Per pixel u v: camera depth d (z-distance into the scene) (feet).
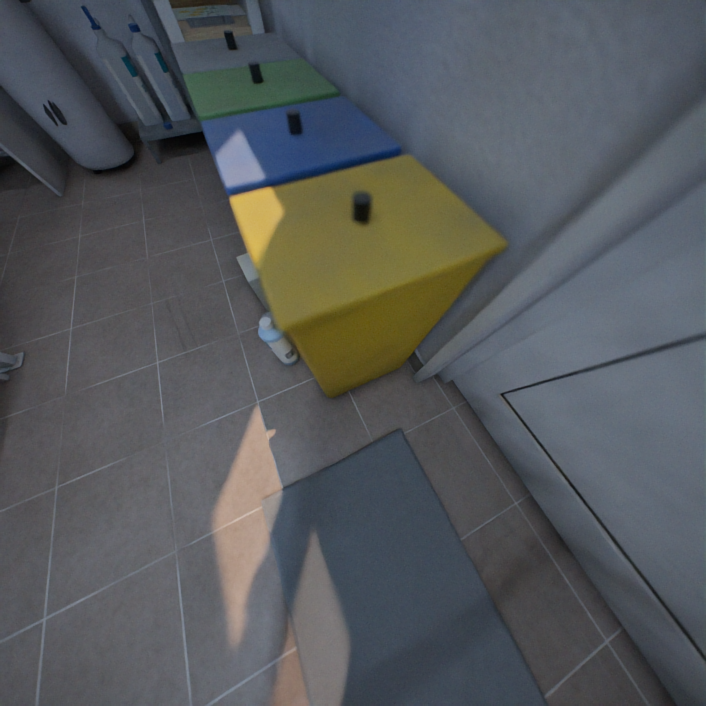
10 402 2.196
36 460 1.975
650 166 0.501
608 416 1.128
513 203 0.862
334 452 2.016
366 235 0.868
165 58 3.851
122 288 2.829
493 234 0.874
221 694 1.406
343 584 1.622
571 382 1.230
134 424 2.112
